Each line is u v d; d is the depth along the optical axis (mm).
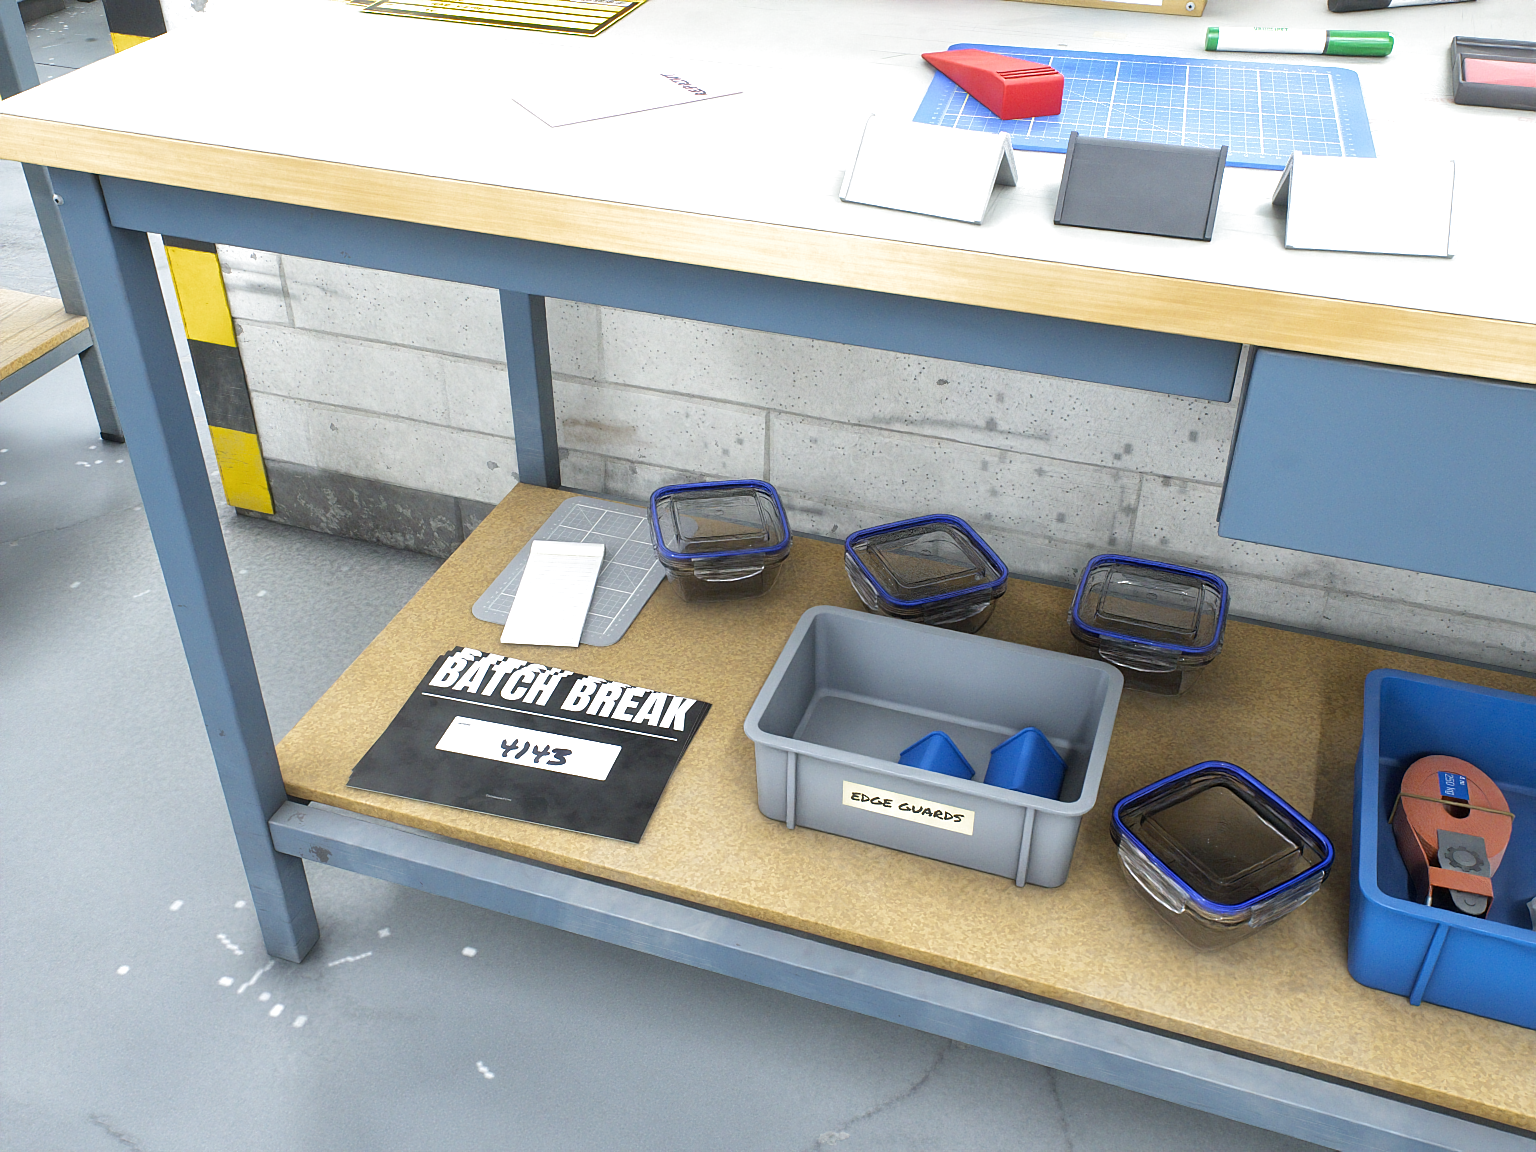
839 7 1277
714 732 1523
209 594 1292
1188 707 1558
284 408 2097
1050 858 1325
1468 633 1691
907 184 908
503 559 1774
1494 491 846
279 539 2197
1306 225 861
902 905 1336
